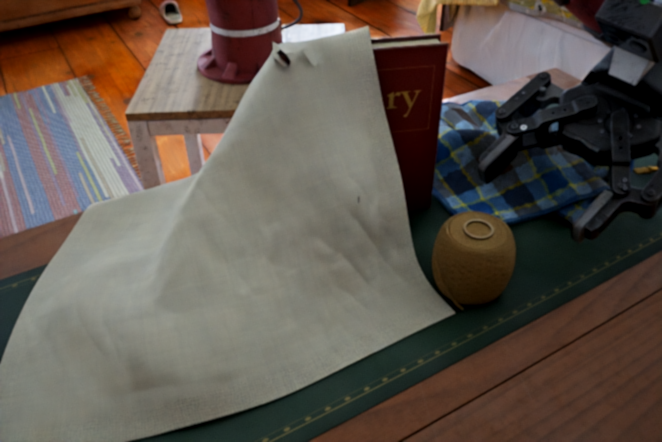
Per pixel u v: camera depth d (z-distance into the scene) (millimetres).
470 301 413
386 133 427
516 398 362
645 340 396
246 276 401
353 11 3089
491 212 501
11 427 345
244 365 364
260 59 1134
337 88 411
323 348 391
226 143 416
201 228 400
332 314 408
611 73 426
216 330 369
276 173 412
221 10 1072
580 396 363
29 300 427
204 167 415
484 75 2385
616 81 435
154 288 382
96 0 2864
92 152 2008
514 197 510
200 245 395
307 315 402
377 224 424
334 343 395
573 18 1886
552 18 1974
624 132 417
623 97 438
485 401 361
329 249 413
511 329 405
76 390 358
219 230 404
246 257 406
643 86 417
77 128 2139
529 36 2107
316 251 411
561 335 401
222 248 402
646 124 421
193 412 346
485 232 404
